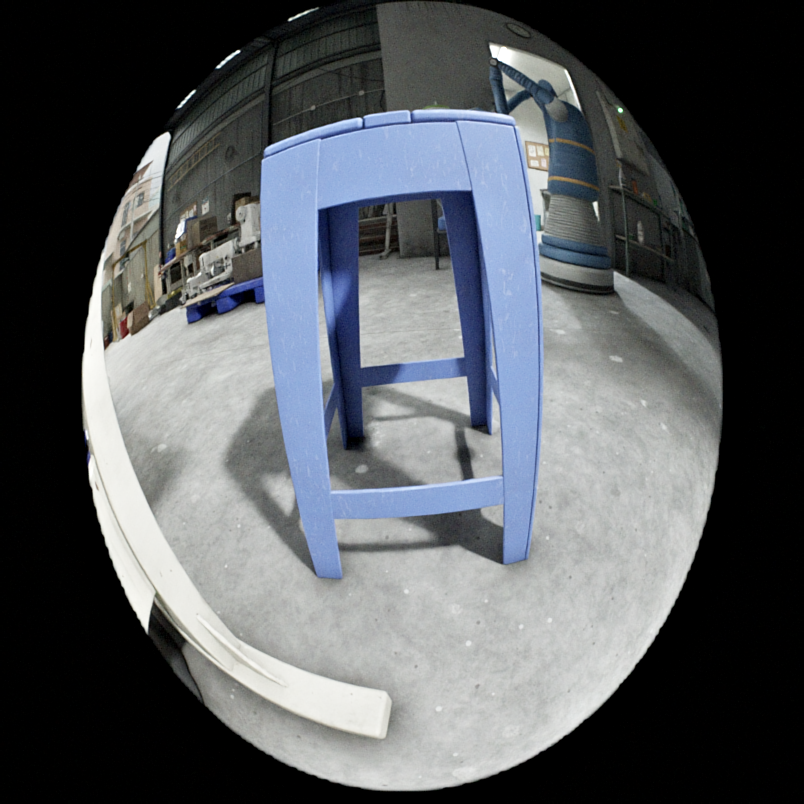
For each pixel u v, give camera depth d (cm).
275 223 25.6
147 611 11.2
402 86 199.9
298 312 28.5
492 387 56.4
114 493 11.3
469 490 35.0
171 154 511.0
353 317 57.0
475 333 58.1
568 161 126.0
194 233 434.4
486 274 27.1
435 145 23.2
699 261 168.6
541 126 437.2
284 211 25.2
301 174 24.0
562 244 150.9
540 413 31.5
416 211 249.9
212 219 467.3
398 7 139.4
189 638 22.1
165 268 461.4
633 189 172.2
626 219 183.6
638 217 200.4
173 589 16.5
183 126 466.1
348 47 414.3
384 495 35.4
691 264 209.6
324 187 24.7
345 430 65.4
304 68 443.2
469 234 50.2
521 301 27.8
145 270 657.0
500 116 21.5
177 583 17.4
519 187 24.1
